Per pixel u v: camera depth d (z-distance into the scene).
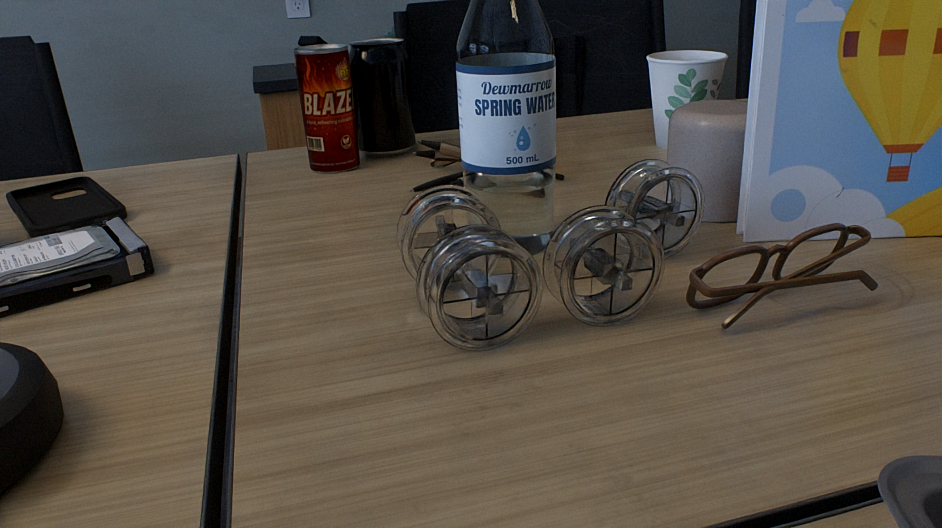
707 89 0.721
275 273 0.505
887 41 0.456
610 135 0.825
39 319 0.456
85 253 0.496
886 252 0.487
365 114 0.760
